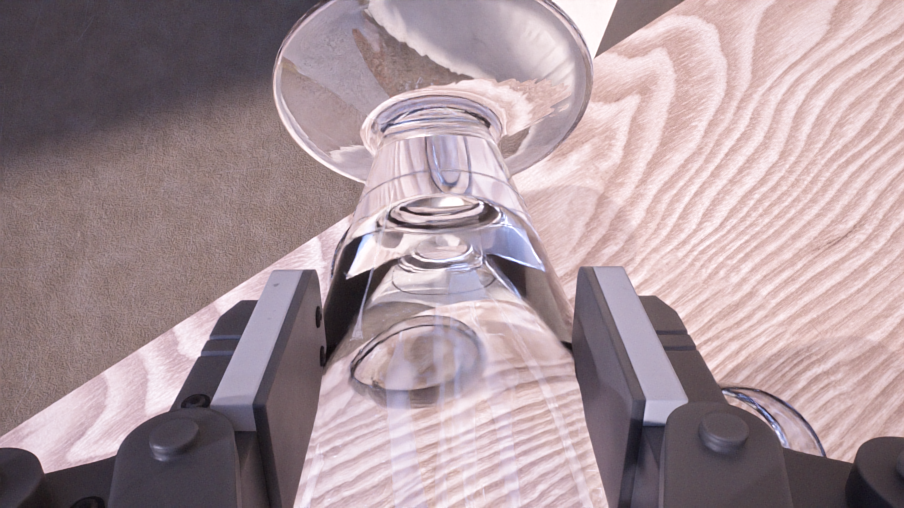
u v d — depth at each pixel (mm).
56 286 1176
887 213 460
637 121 475
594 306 104
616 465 92
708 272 444
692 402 81
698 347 430
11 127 1259
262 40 1328
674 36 495
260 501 86
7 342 1146
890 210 461
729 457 73
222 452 74
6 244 1195
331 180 1247
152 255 1196
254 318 100
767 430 77
